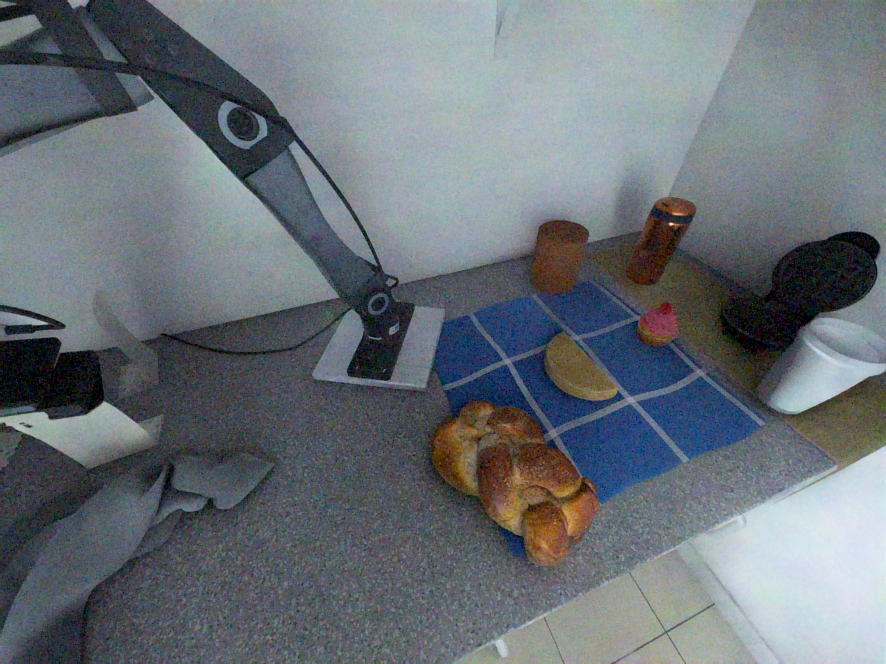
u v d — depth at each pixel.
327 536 0.395
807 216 0.616
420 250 0.717
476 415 0.465
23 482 0.446
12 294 0.517
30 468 0.459
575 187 0.746
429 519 0.406
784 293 0.610
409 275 0.751
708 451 0.462
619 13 0.546
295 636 0.332
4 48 0.198
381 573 0.368
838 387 0.432
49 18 0.200
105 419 0.426
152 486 0.382
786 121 0.610
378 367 0.545
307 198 0.358
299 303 0.702
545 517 0.351
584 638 0.991
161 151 0.465
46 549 0.335
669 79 0.652
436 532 0.396
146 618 0.344
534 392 0.536
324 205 0.587
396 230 0.667
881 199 0.527
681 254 0.824
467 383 0.551
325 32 0.442
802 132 0.594
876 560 0.647
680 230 0.635
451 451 0.412
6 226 0.461
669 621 1.016
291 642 0.329
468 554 0.380
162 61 0.232
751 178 0.683
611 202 0.813
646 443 0.472
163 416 0.514
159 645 0.329
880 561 0.642
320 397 0.536
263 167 0.316
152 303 0.598
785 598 0.837
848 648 0.731
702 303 0.688
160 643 0.330
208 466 0.413
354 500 0.423
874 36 0.495
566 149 0.676
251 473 0.429
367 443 0.478
